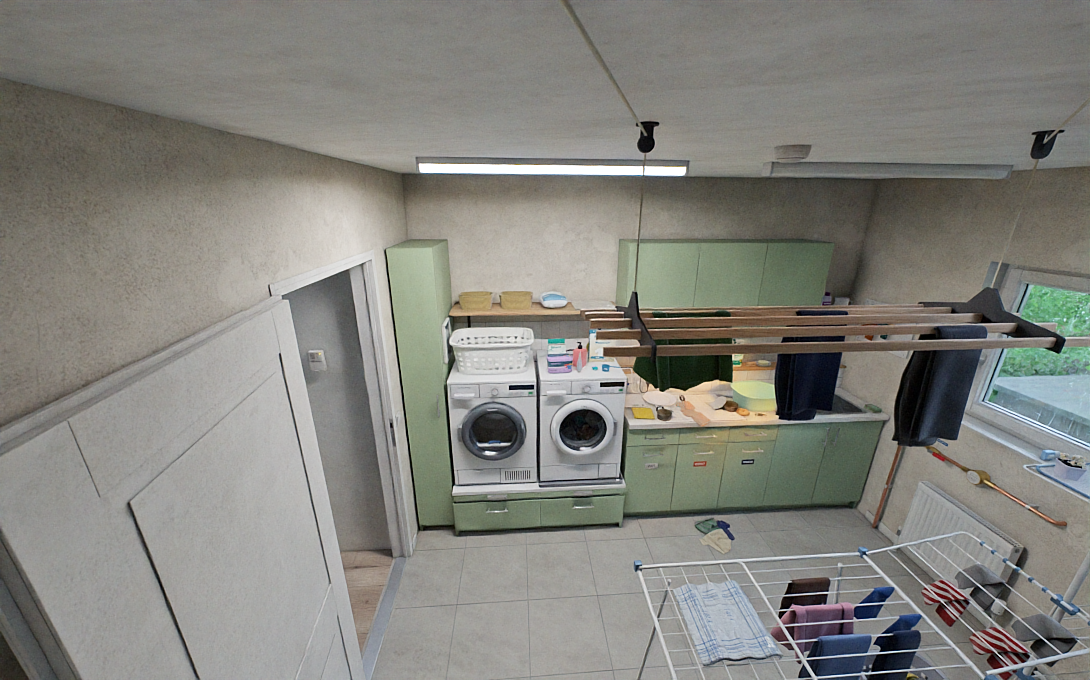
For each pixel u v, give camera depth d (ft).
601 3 1.282
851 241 10.851
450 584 8.972
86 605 2.035
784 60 1.786
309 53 1.736
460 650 7.656
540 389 9.281
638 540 10.169
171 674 2.546
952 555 8.480
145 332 2.899
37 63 1.887
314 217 5.360
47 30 1.515
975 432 8.192
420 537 10.219
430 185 9.634
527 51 1.697
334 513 9.430
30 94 2.236
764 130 3.521
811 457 10.519
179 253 3.204
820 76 2.009
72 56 1.791
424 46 1.649
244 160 3.995
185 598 2.706
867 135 3.747
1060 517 7.011
